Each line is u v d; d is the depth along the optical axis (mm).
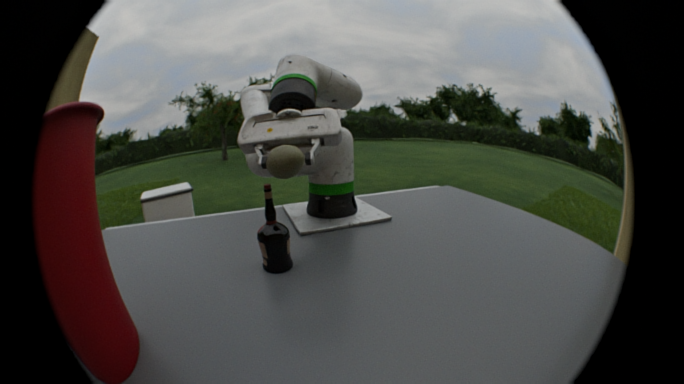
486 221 656
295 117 471
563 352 113
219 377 203
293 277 445
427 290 381
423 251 520
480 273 402
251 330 301
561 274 301
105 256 190
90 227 150
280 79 486
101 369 67
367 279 433
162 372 172
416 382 201
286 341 285
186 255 509
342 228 669
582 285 220
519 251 449
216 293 380
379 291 394
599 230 1535
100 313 126
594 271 222
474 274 403
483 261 442
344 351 268
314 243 588
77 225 117
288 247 462
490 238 542
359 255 523
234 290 395
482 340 238
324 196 715
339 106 616
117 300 187
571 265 309
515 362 169
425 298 361
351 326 315
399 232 630
